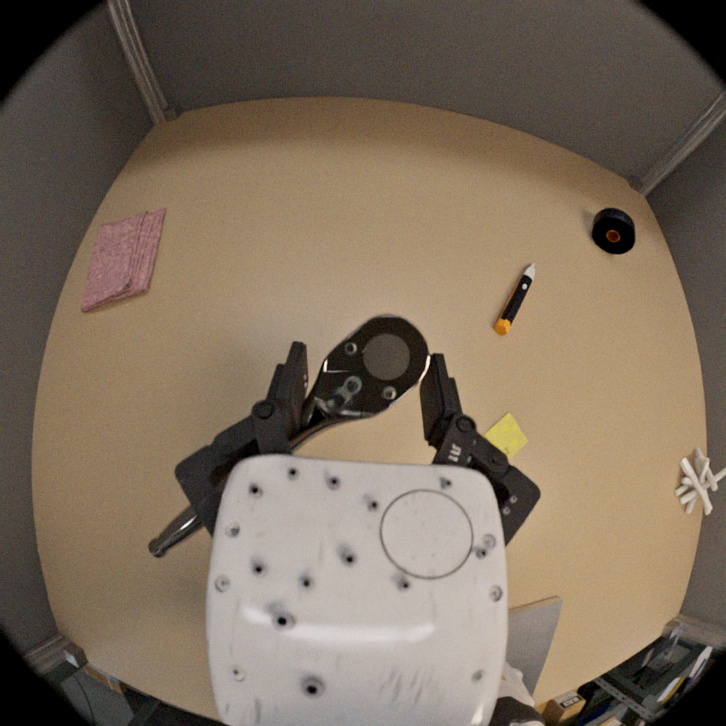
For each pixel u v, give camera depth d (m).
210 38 0.310
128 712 0.568
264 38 0.344
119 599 0.259
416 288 0.409
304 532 0.080
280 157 0.455
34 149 0.181
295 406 0.137
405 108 0.526
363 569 0.073
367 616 0.063
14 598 0.133
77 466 0.302
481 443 0.127
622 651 0.279
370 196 0.443
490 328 0.405
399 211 0.440
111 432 0.324
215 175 0.437
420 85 0.480
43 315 0.322
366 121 0.499
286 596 0.065
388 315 0.147
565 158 0.549
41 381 0.321
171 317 0.370
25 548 0.213
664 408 0.408
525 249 0.448
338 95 0.519
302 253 0.408
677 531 0.350
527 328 0.411
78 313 0.357
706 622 0.192
